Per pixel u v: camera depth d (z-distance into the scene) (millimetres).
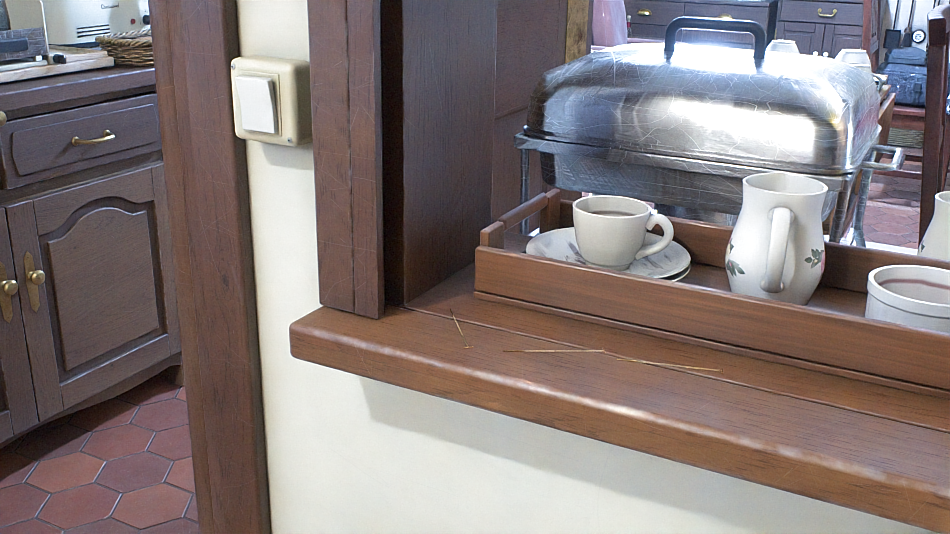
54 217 2167
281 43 748
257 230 819
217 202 811
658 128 960
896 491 546
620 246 781
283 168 785
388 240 757
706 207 977
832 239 928
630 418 614
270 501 918
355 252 730
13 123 2032
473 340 709
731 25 1026
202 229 829
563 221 908
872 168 963
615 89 978
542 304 761
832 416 609
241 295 831
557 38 1590
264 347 858
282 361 853
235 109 752
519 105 1503
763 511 673
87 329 2314
